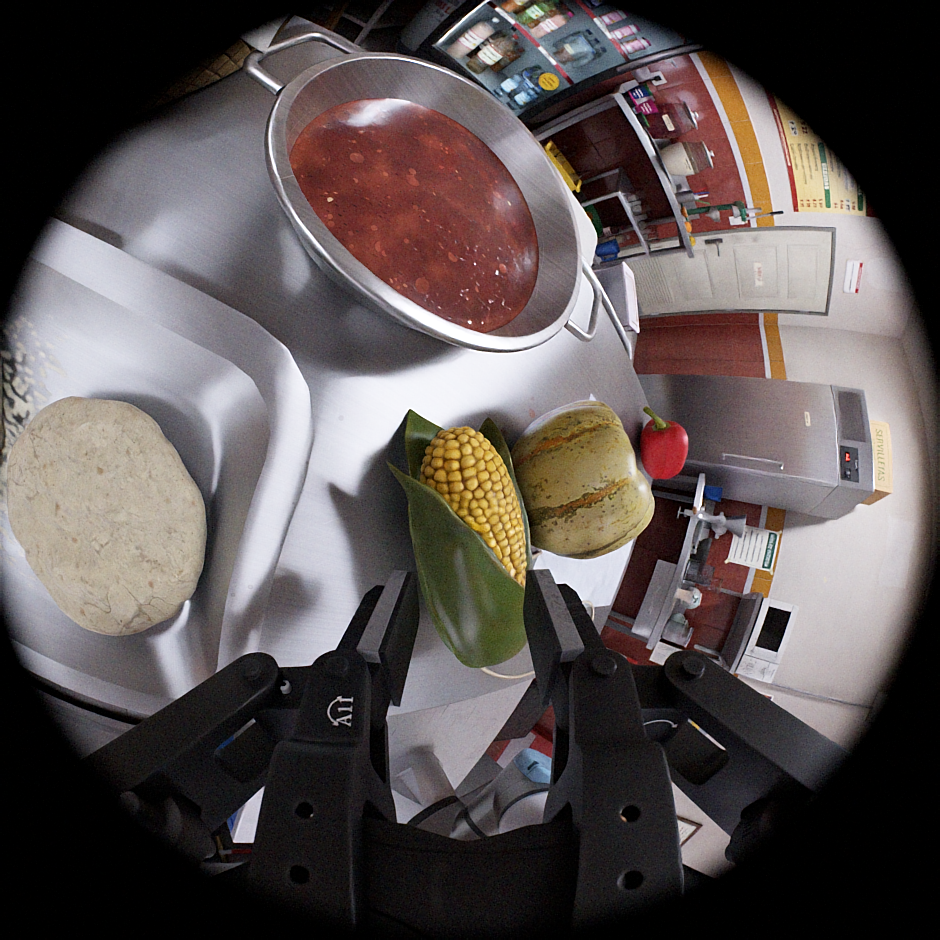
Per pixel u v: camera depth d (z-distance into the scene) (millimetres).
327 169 78
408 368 136
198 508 74
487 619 119
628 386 327
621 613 1873
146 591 56
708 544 1442
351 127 76
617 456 121
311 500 115
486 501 112
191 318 59
